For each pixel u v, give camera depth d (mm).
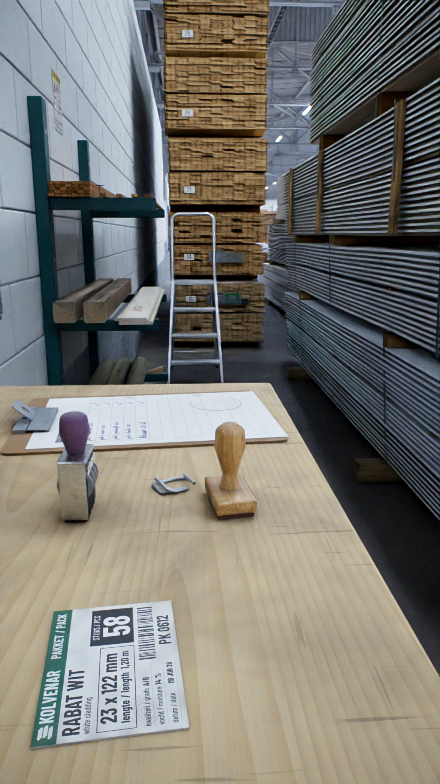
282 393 4413
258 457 643
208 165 5713
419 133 2193
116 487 566
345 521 499
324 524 494
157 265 10490
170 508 523
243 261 5968
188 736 285
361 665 332
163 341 6567
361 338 3065
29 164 1879
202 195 5794
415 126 2264
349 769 268
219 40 5487
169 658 336
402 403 2572
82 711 299
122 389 925
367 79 2816
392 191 2410
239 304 6014
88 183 1900
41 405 828
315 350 4331
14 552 450
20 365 1746
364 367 3056
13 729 289
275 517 506
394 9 2397
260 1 5420
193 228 5895
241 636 356
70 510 490
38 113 1871
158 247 10987
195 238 5924
